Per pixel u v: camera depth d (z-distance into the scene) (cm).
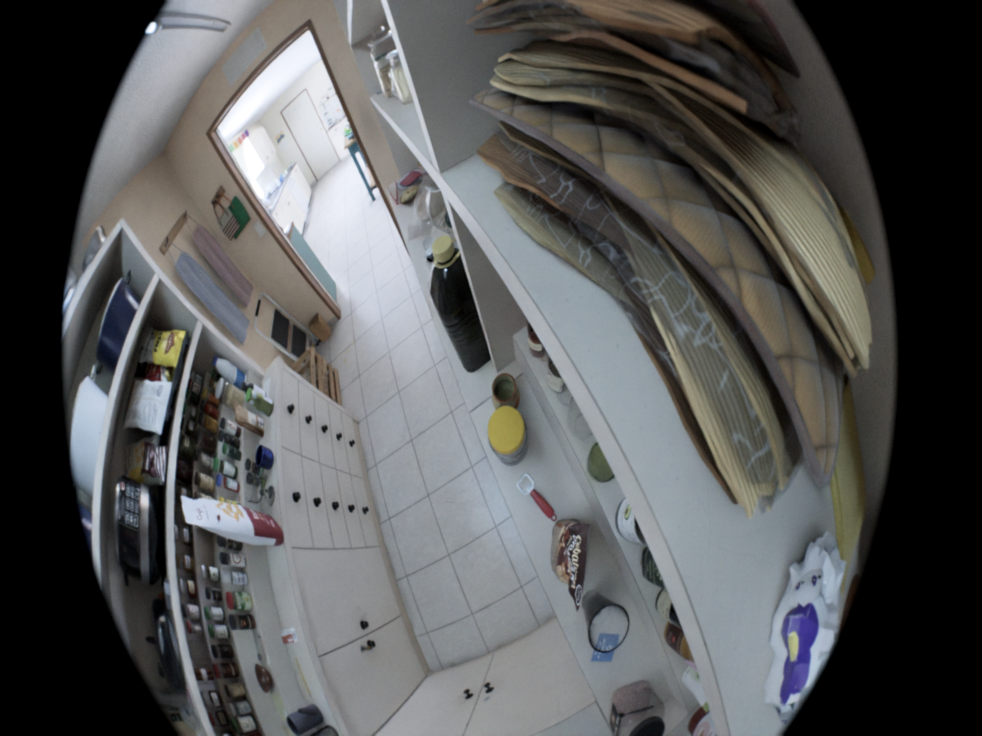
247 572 52.8
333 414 151.9
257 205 124.9
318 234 351.0
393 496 156.7
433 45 18.2
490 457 66.7
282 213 300.8
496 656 92.7
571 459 56.5
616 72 8.0
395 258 253.8
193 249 79.6
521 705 47.5
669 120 7.2
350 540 111.6
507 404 64.6
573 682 46.3
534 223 19.9
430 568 133.2
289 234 180.1
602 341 16.1
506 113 14.4
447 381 181.4
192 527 40.9
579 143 11.1
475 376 77.1
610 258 16.0
